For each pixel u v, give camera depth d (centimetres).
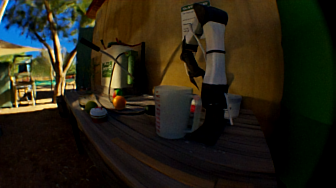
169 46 83.4
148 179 13.9
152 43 94.9
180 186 12.1
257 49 42.2
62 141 108.5
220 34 27.2
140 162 18.2
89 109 38.3
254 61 44.4
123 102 50.3
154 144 24.7
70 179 56.5
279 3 14.5
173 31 79.7
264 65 40.2
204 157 18.5
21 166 35.4
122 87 82.9
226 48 55.4
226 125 32.1
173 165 17.3
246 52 47.2
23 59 734.2
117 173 16.3
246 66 48.2
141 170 16.0
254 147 16.9
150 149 22.7
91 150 80.8
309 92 7.8
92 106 39.0
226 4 49.6
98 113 34.3
